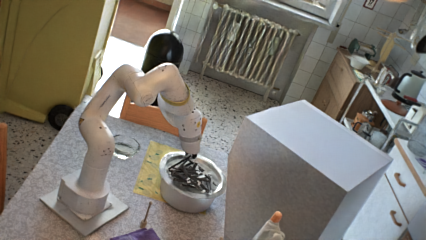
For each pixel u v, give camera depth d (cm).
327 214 201.9
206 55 457.8
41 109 301.4
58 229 136.8
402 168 254.6
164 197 161.9
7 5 264.1
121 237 141.2
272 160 215.9
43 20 269.9
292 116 240.0
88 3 266.6
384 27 418.1
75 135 178.7
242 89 469.8
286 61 455.3
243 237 235.8
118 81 136.9
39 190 147.5
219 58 444.6
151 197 162.7
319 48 431.5
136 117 208.0
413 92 324.4
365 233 270.6
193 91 427.2
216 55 443.9
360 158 225.0
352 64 382.0
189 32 432.4
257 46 436.0
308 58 436.9
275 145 213.3
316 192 203.6
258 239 168.8
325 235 215.9
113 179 164.3
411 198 237.1
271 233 163.3
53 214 141.1
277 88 460.3
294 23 436.7
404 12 410.5
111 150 135.6
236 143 228.1
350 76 366.6
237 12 424.2
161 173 158.6
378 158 232.0
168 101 139.1
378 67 408.8
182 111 142.1
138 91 129.5
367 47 412.8
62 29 274.4
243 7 432.6
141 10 572.1
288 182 212.2
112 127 192.0
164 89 134.0
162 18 573.4
